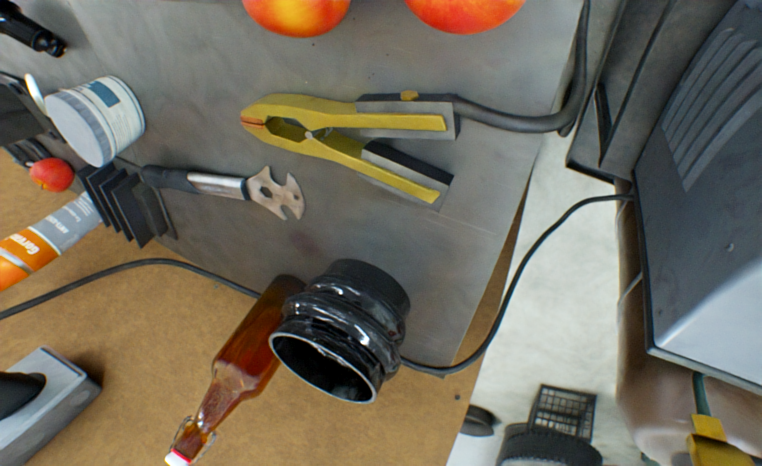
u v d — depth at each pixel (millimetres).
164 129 412
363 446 468
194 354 540
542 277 1451
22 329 533
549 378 1868
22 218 711
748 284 236
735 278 241
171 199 511
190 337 561
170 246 624
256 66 299
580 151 941
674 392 364
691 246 305
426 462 455
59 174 597
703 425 283
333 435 476
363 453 460
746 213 249
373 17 235
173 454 325
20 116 525
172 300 606
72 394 432
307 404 506
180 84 351
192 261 616
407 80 256
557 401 1988
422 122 246
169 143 425
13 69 485
